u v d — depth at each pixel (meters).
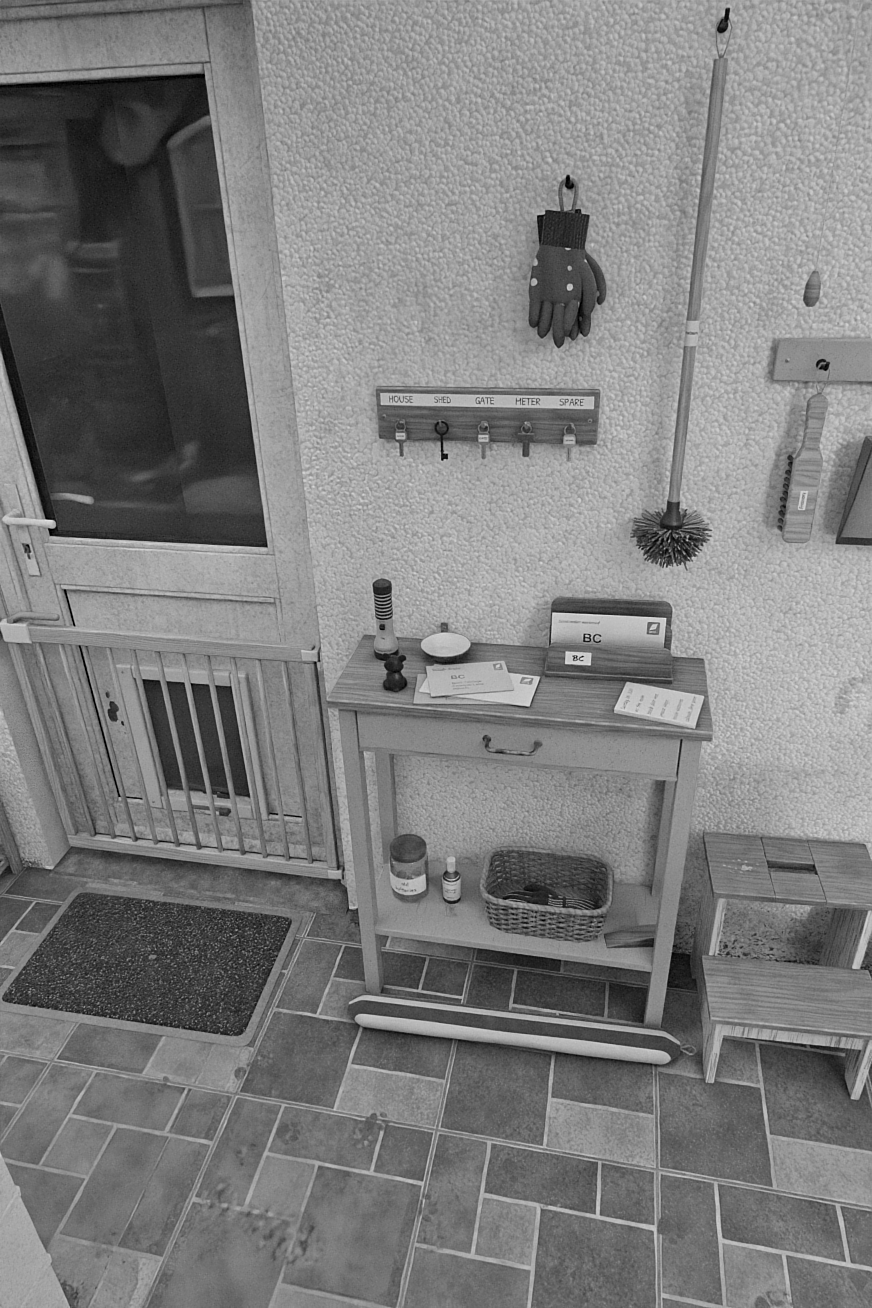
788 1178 1.722
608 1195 1.704
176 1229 1.676
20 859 2.543
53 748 2.388
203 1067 1.974
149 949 2.269
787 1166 1.743
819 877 1.854
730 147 1.370
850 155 1.344
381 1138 1.819
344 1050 2.001
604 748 1.652
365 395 1.680
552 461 1.670
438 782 2.109
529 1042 1.964
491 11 1.346
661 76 1.343
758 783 1.929
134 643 2.133
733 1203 1.684
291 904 2.396
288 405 1.846
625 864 2.116
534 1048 1.980
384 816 2.138
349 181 1.503
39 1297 1.431
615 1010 2.073
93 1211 1.707
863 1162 1.745
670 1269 1.588
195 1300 1.567
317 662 2.053
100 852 2.601
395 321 1.602
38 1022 2.092
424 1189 1.727
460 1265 1.604
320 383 1.687
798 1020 1.781
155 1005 2.115
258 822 2.351
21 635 2.187
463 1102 1.882
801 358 1.478
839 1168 1.736
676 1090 1.891
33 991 2.163
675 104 1.357
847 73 1.296
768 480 1.606
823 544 1.643
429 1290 1.570
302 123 1.474
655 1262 1.600
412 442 1.707
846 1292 1.548
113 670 2.194
